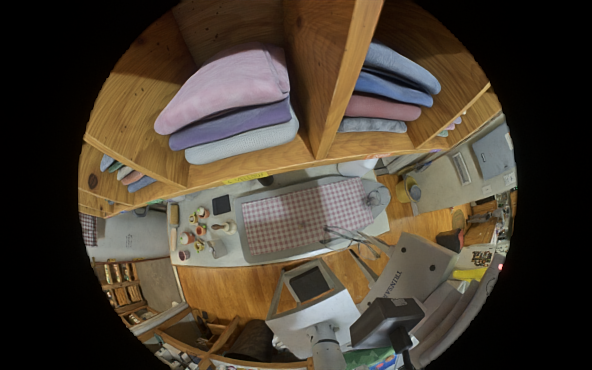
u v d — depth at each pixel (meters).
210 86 0.081
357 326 0.054
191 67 0.143
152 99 0.078
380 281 0.117
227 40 0.134
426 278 0.065
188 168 0.174
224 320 1.040
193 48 0.115
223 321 1.032
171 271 1.182
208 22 0.075
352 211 0.531
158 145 0.106
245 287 1.229
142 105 0.065
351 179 0.571
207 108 0.091
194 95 0.079
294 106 0.212
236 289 1.213
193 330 0.801
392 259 0.116
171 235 0.520
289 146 0.186
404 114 0.137
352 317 0.429
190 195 0.628
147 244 0.602
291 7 0.064
